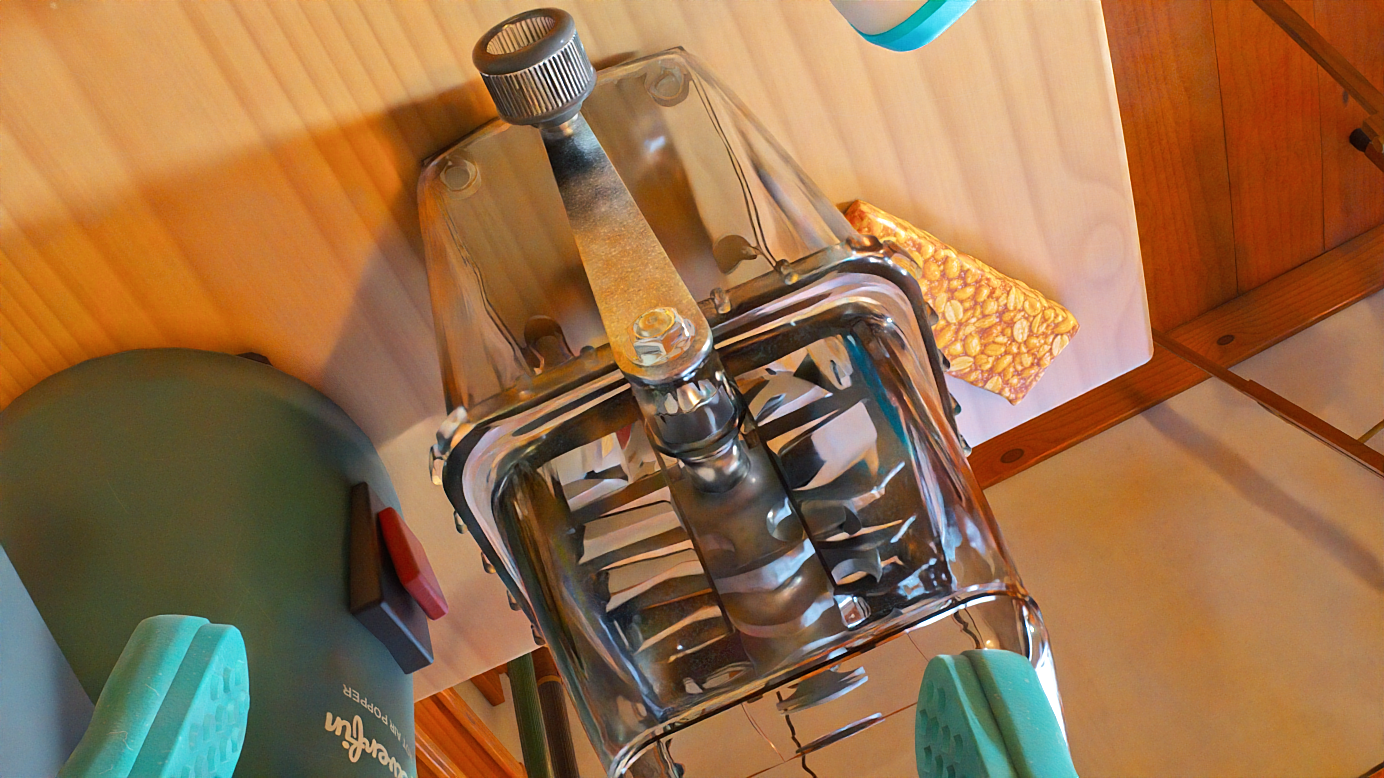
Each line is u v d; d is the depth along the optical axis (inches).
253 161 15.08
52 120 14.03
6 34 13.27
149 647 5.09
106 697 4.81
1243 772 54.21
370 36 14.56
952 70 16.90
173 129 14.55
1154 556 64.09
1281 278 73.37
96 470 13.99
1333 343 69.29
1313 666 56.46
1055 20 16.82
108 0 13.41
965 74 16.99
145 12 13.62
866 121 17.04
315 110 14.92
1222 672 58.11
